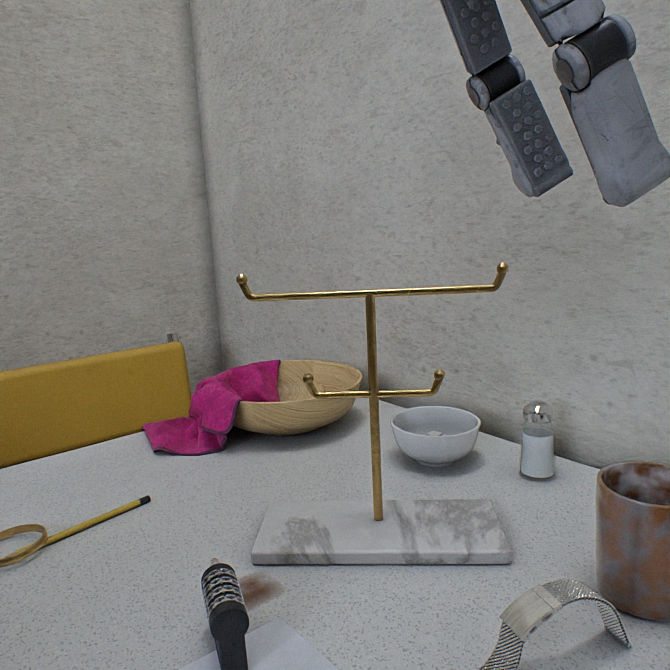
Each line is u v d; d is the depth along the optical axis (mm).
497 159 740
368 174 930
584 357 692
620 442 674
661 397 628
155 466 746
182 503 644
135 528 596
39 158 1142
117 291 1272
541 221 707
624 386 659
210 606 395
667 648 396
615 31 136
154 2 1238
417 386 921
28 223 1145
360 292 515
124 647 425
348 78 929
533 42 675
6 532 582
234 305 1357
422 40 801
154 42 1250
